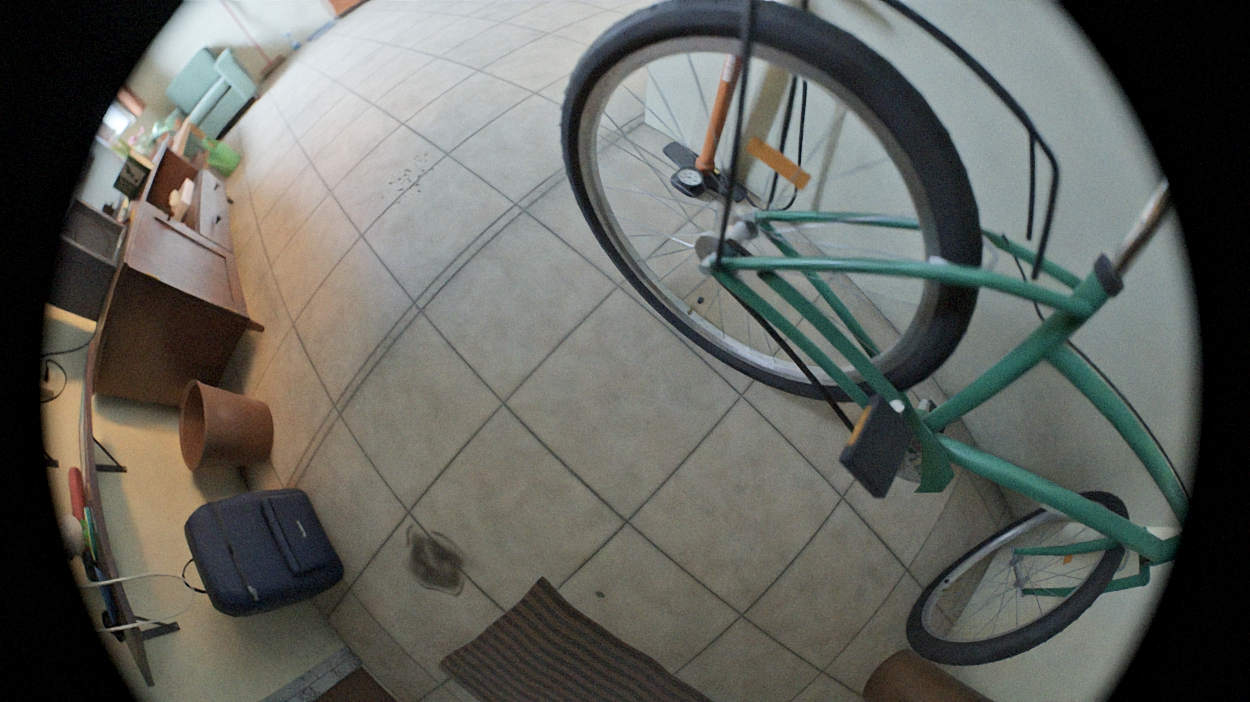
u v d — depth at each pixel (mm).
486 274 731
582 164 473
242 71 694
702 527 651
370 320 718
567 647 605
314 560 516
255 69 963
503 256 737
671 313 670
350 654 568
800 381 533
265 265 759
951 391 660
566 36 890
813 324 364
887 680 509
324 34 1133
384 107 852
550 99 821
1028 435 464
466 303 721
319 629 550
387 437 677
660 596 630
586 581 635
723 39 192
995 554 605
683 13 181
